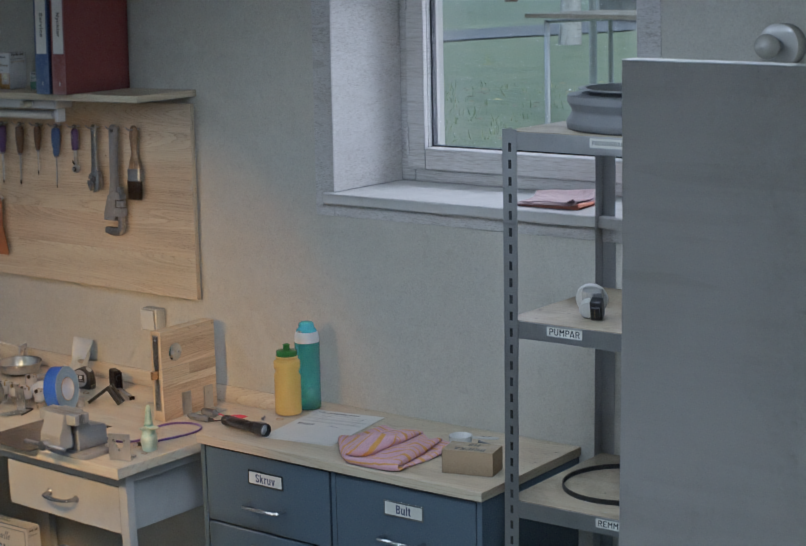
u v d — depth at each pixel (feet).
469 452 13.066
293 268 15.439
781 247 6.748
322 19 14.745
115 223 16.647
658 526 7.297
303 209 15.251
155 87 16.145
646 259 7.120
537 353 13.960
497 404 14.293
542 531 13.487
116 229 16.481
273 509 14.060
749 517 7.029
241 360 16.031
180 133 15.901
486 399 14.354
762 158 6.732
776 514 6.953
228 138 15.669
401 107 15.627
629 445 7.317
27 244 17.533
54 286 17.522
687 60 6.911
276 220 15.470
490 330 14.212
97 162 16.668
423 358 14.695
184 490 14.977
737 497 7.048
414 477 13.081
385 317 14.878
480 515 12.745
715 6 12.455
